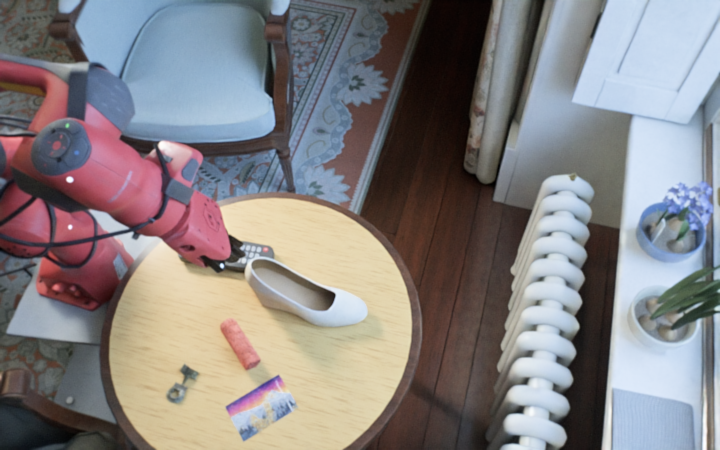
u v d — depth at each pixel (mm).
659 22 1311
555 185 1578
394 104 2362
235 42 1914
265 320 1268
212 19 1970
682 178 1446
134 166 745
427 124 2316
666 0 1266
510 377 1385
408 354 1235
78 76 772
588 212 1544
